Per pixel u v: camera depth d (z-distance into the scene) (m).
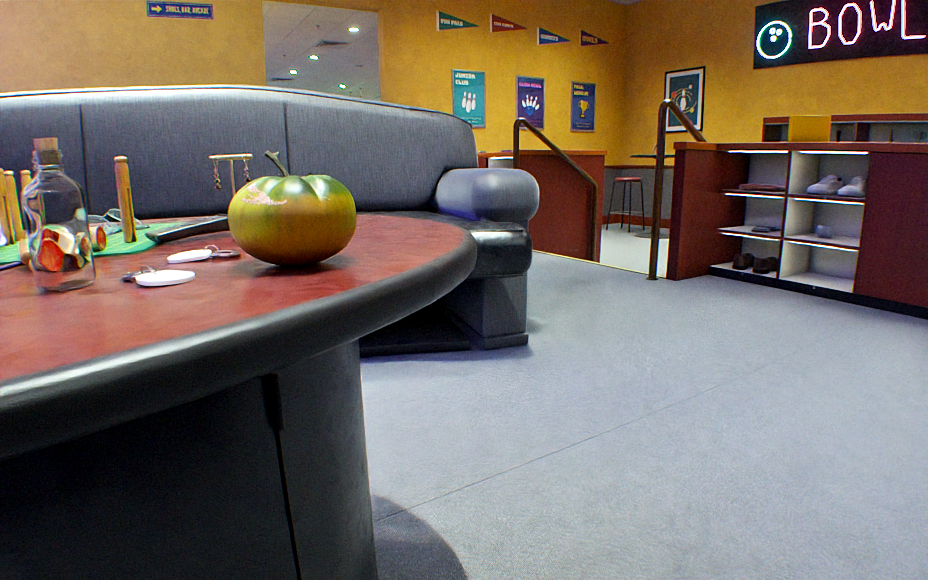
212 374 0.229
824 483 0.947
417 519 0.895
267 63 10.732
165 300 0.291
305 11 7.220
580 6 7.156
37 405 0.175
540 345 1.763
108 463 0.323
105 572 0.332
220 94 1.747
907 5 4.526
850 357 1.584
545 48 6.983
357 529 0.546
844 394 1.325
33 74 4.100
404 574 0.768
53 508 0.307
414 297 0.354
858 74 5.121
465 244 0.489
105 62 4.405
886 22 4.749
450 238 0.529
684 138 7.170
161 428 0.341
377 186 1.914
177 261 0.411
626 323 1.994
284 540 0.430
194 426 0.357
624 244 6.150
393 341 1.703
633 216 8.155
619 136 8.055
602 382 1.456
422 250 0.454
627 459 1.070
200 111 1.725
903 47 4.664
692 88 6.921
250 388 0.387
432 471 1.040
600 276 2.842
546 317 2.087
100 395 0.192
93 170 1.613
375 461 1.078
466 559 0.799
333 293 0.302
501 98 6.772
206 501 0.370
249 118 1.778
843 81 5.271
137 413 0.205
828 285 2.352
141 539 0.344
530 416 1.264
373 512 0.915
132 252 0.465
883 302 2.095
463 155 1.933
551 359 1.634
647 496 0.945
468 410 1.300
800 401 1.299
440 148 1.922
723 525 0.853
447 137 1.922
